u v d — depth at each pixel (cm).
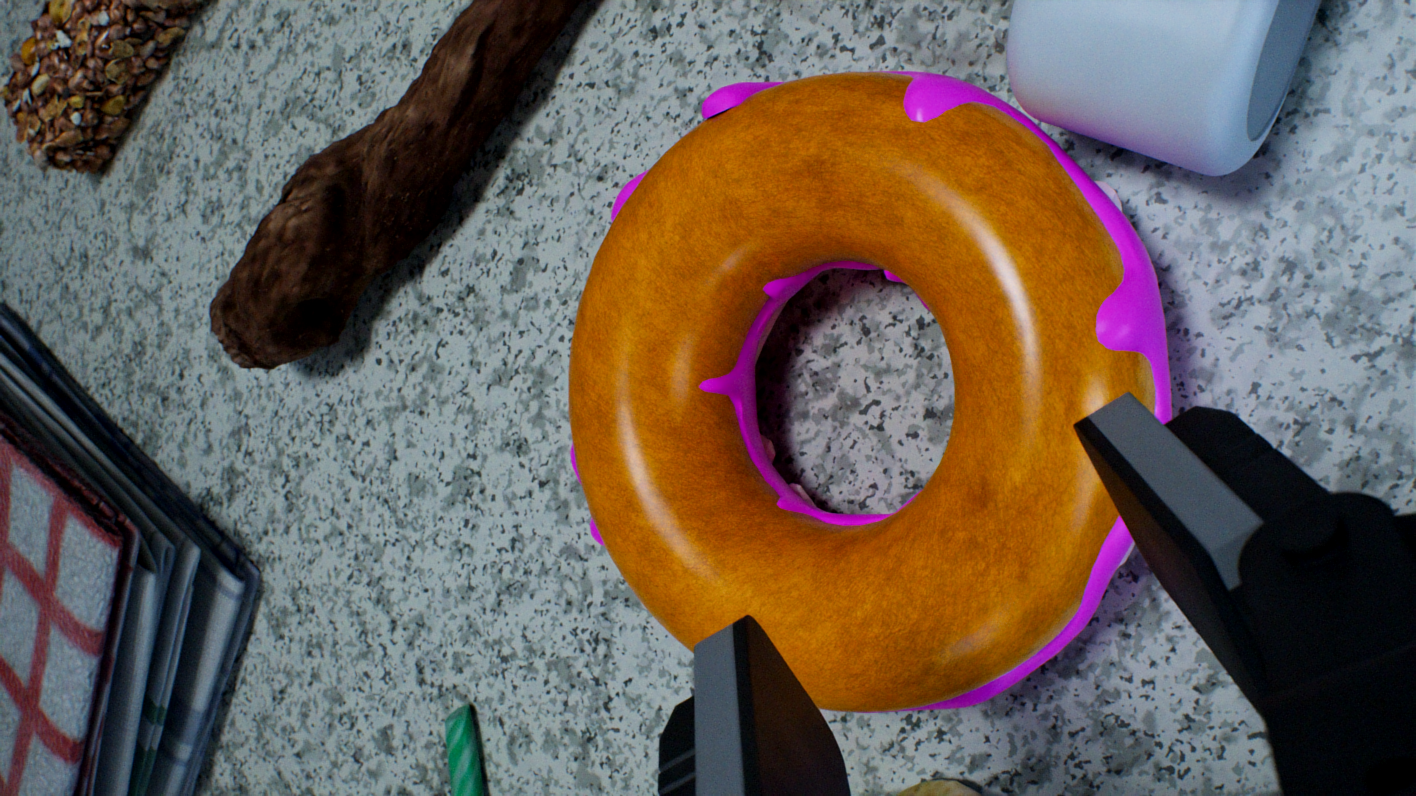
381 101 28.8
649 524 20.4
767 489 21.1
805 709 14.0
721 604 19.7
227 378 32.4
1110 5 16.3
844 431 22.5
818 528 20.2
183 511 33.1
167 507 32.6
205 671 31.9
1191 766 19.3
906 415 21.8
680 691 24.7
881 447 22.1
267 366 29.0
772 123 19.1
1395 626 7.9
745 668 12.8
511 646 27.2
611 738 25.7
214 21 32.3
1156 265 19.3
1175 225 19.2
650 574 20.4
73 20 32.5
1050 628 17.9
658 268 20.2
